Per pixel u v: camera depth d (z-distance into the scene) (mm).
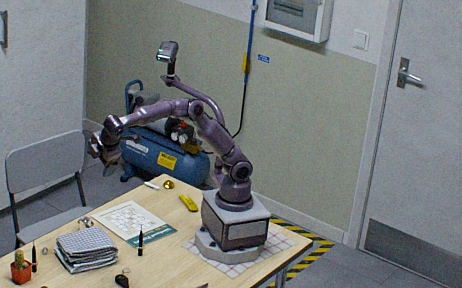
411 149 4141
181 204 3333
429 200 4167
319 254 4449
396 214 4306
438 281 4274
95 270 2899
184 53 4802
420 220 4233
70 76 4490
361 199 4387
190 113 2742
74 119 4629
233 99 4697
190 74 4823
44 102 4397
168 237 3121
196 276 2924
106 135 2581
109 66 5184
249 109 4653
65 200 4698
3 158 4289
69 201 4693
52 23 4253
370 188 4352
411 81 4028
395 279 4303
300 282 4216
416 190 4194
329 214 4553
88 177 4946
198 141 4728
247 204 2977
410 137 4124
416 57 3974
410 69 4012
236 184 2952
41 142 3512
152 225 3173
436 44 3892
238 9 4491
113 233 3111
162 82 4967
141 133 4769
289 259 3071
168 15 4785
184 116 2758
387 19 3984
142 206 3294
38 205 4628
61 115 4535
